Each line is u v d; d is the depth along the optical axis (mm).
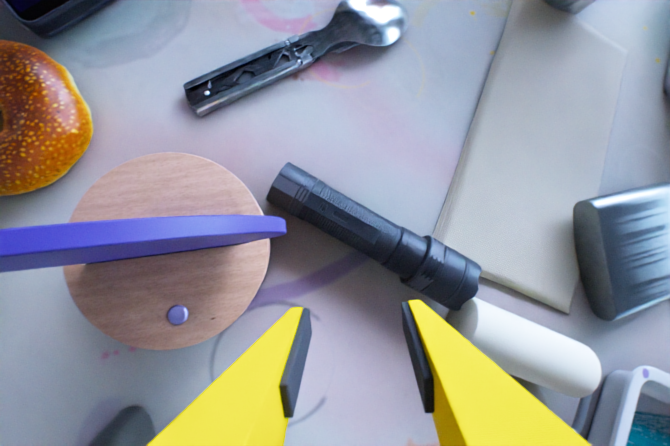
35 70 171
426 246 195
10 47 174
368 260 217
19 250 52
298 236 212
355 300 212
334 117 227
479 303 195
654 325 249
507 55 256
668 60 294
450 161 238
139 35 213
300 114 224
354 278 214
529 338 190
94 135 199
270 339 75
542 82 259
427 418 209
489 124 244
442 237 225
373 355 209
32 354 177
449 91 246
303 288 208
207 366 192
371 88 235
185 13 220
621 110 274
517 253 233
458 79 249
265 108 220
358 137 228
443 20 255
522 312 231
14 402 172
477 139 240
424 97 242
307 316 90
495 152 241
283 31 230
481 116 244
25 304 180
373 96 235
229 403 53
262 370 63
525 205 240
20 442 170
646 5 300
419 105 240
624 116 274
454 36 254
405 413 207
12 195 187
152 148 204
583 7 267
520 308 231
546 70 262
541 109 255
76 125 180
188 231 68
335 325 208
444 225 226
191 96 208
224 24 224
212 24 222
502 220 234
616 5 292
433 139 238
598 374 194
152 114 207
